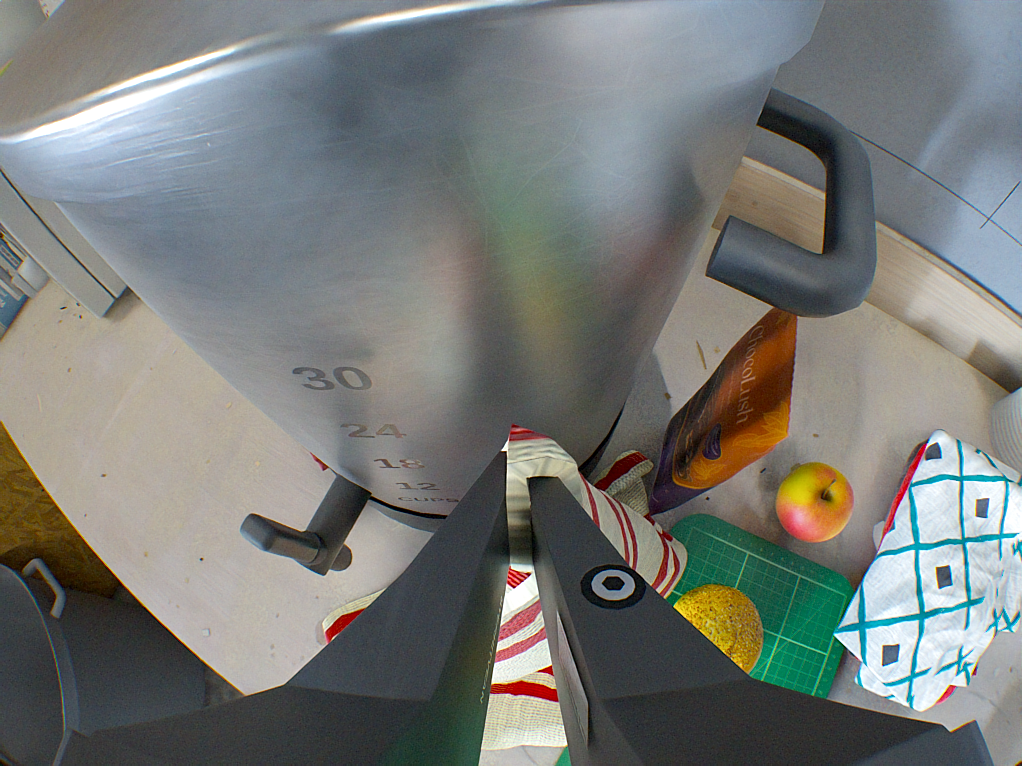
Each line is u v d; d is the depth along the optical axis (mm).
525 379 124
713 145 79
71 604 677
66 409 375
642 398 384
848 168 113
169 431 368
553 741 263
